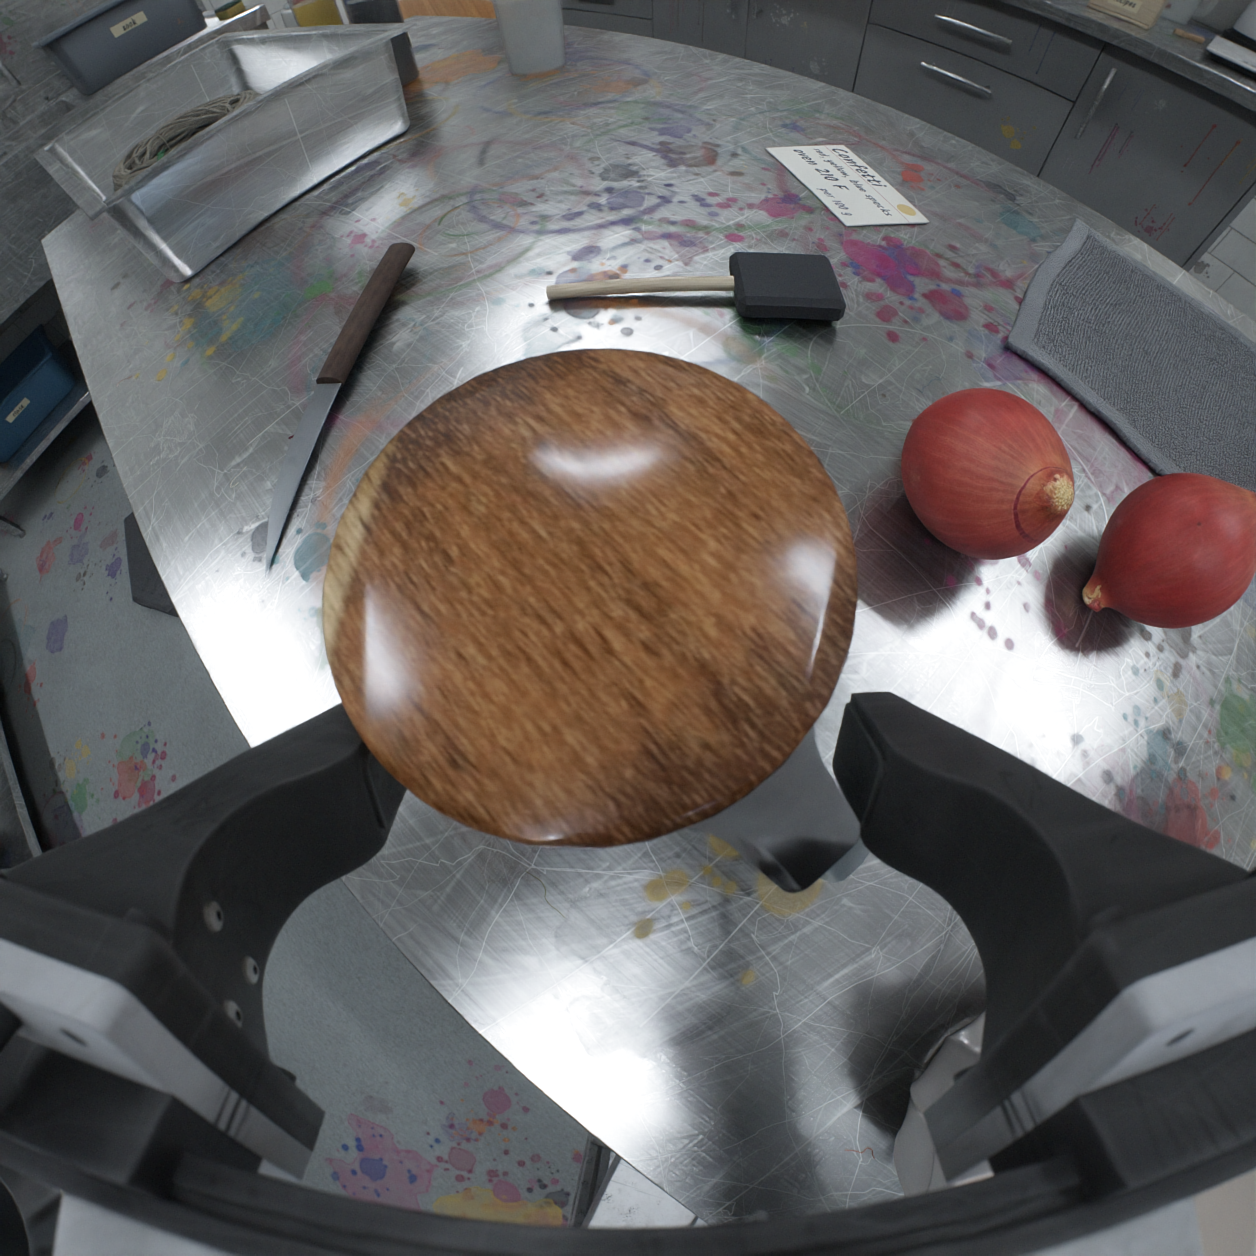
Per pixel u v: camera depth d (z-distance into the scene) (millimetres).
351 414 276
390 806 92
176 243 325
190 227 325
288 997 940
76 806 1104
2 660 1286
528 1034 174
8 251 927
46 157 365
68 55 780
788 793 81
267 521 256
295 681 227
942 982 168
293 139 337
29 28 843
